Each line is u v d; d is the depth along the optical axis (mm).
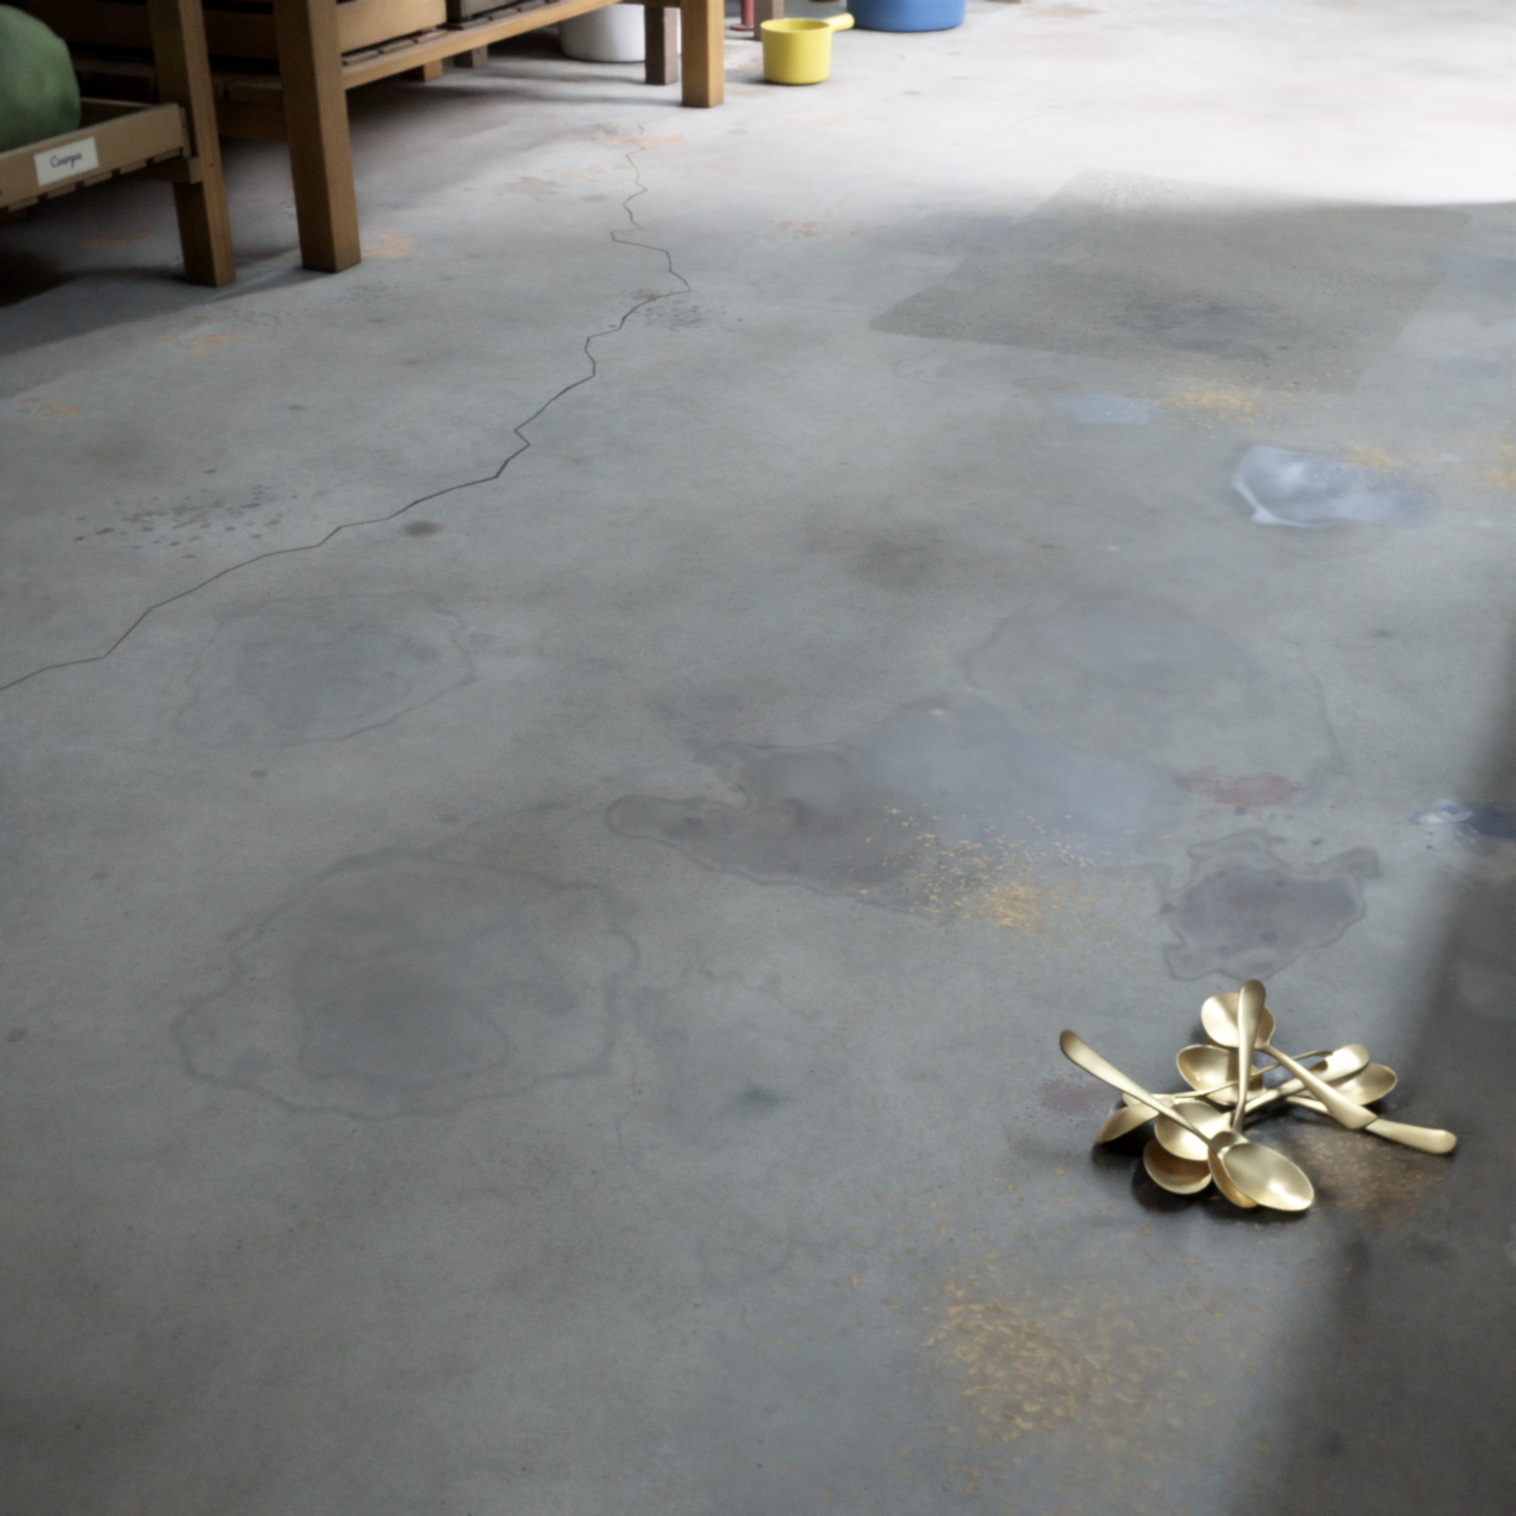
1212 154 2704
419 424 1812
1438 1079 997
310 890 1152
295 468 1722
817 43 3071
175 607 1482
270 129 2195
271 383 1914
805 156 2699
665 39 3078
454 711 1339
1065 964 1085
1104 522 1609
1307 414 1824
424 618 1463
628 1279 882
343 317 2092
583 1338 852
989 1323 856
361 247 2322
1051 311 2091
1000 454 1739
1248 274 2208
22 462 1741
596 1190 932
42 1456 796
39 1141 963
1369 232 2359
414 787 1253
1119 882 1155
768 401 1858
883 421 1811
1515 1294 868
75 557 1563
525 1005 1056
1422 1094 987
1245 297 2133
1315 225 2387
